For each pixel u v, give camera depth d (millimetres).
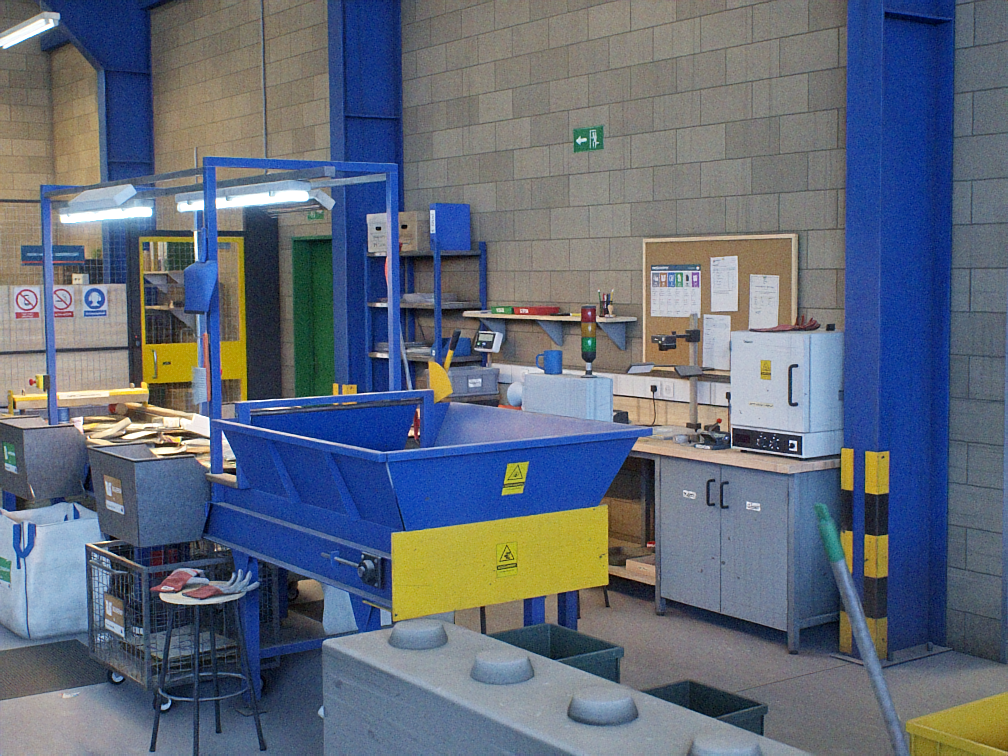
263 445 5306
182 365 11848
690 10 7940
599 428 5325
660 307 8229
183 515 5868
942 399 6662
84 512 7540
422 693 3504
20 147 16863
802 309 7372
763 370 6826
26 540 7002
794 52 7324
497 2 9449
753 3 7543
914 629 6743
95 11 14166
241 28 12673
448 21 9942
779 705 5899
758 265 7572
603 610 7561
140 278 11595
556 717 3230
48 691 6185
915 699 5962
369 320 10282
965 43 6474
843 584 2635
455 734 3388
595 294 8763
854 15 6355
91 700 6058
